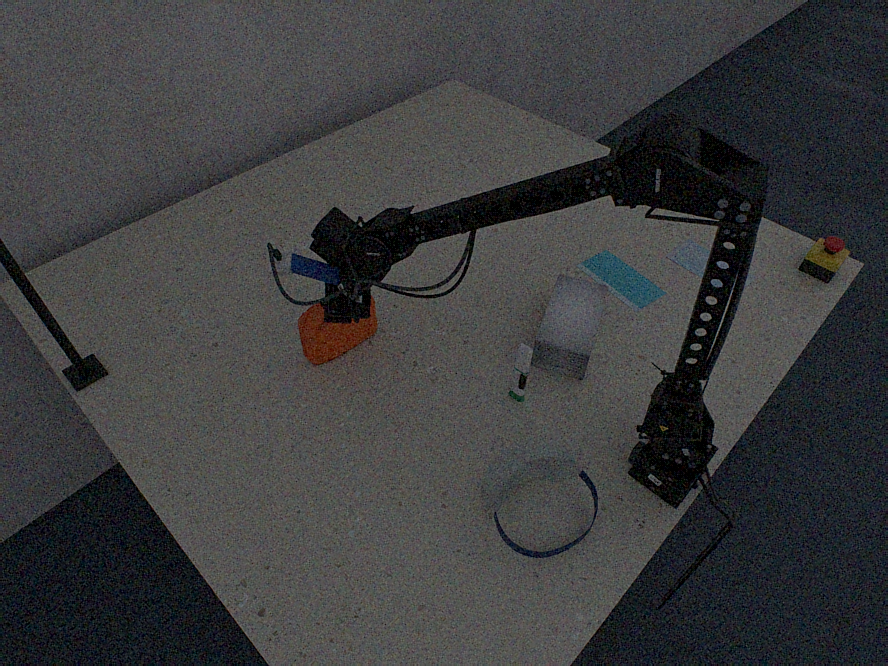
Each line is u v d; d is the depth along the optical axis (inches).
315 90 64.75
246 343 44.08
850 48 163.57
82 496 68.05
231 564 32.86
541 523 34.82
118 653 56.84
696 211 22.78
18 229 49.17
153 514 66.75
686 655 57.57
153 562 63.02
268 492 35.90
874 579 62.72
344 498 35.72
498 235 53.32
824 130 130.34
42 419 60.25
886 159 122.47
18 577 61.54
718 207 22.29
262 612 31.16
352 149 63.05
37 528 65.28
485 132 65.92
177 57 51.75
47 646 57.06
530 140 64.88
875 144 126.67
